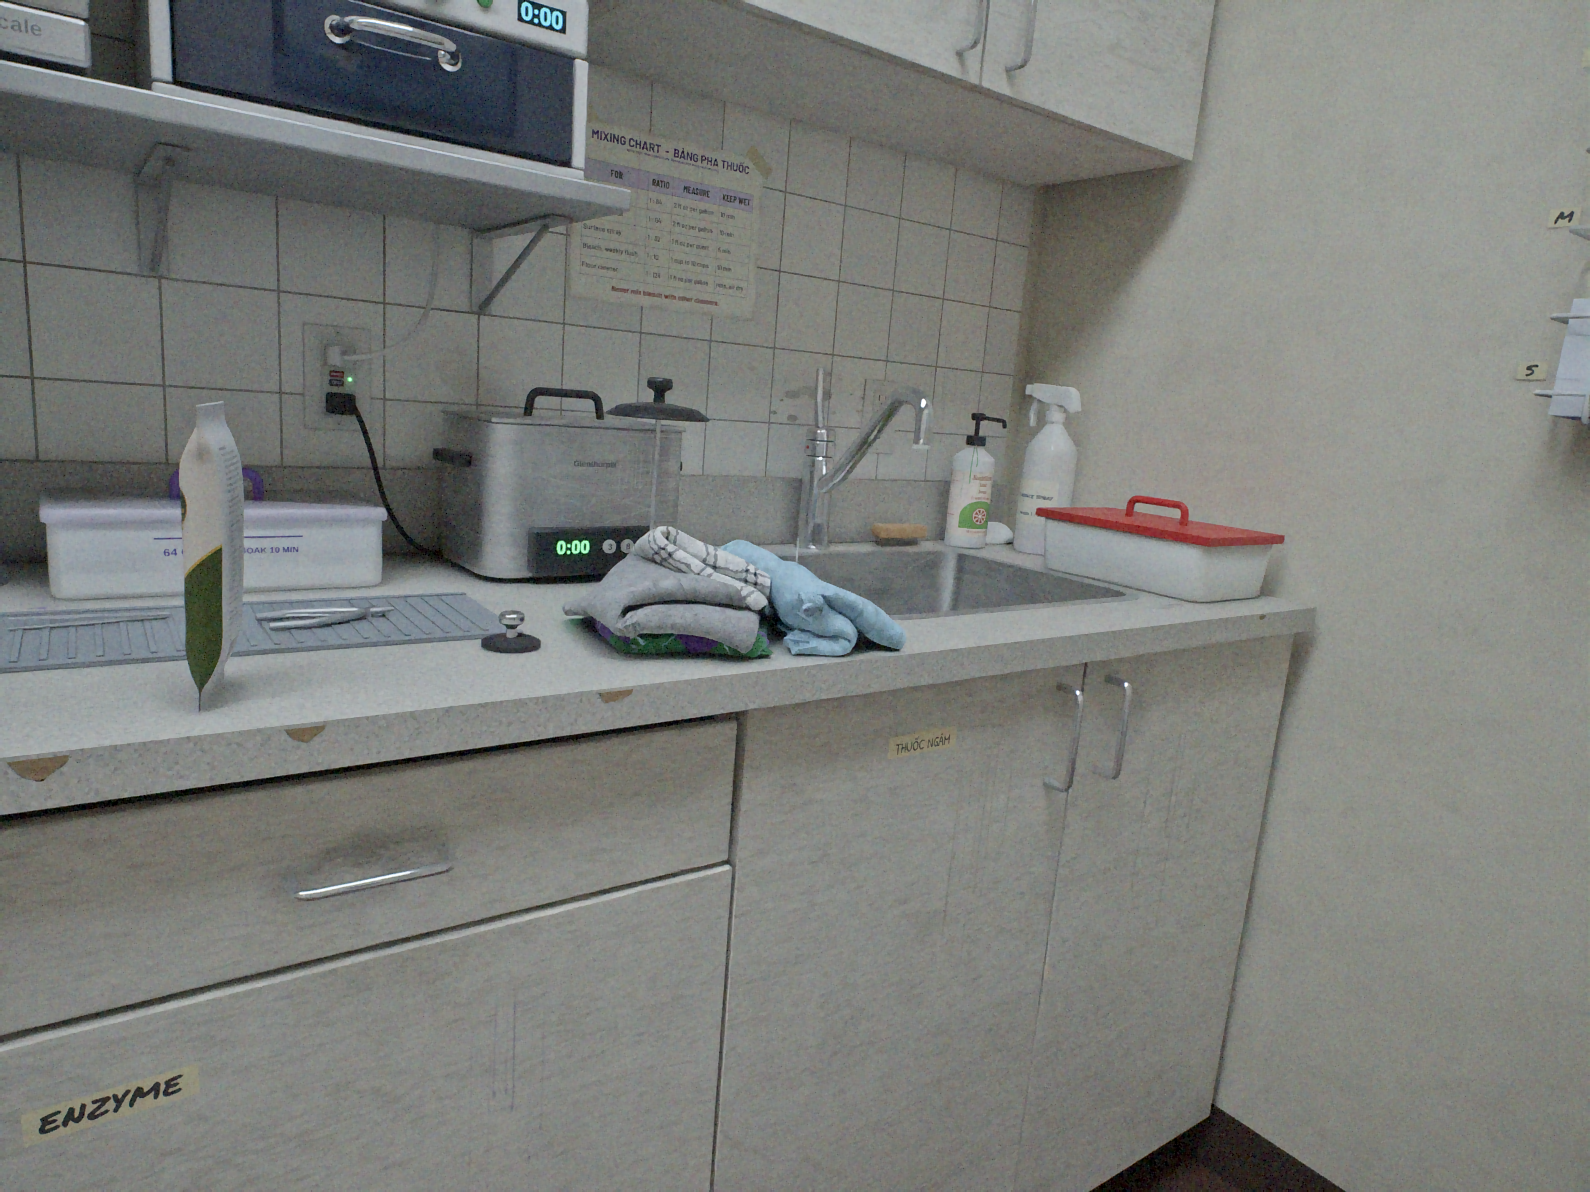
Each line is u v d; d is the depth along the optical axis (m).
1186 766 1.290
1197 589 1.305
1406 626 1.301
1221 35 1.464
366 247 1.128
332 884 0.653
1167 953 1.357
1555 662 1.173
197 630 0.617
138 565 0.888
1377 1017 1.355
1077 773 1.154
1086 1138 1.329
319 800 0.666
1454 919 1.273
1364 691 1.348
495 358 1.237
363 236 1.124
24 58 0.699
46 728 0.581
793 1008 0.959
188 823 0.622
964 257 1.652
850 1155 1.052
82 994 0.606
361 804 0.682
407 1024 0.730
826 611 0.875
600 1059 0.838
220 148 0.812
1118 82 1.342
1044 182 1.665
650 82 1.282
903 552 1.549
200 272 1.041
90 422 1.012
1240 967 1.513
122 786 0.572
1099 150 1.440
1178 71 1.408
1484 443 1.220
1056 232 1.720
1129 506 1.466
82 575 0.864
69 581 0.860
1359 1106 1.380
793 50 1.128
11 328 0.962
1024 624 1.091
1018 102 1.256
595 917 0.807
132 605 0.867
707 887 0.868
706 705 0.799
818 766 0.916
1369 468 1.328
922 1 1.132
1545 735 1.184
